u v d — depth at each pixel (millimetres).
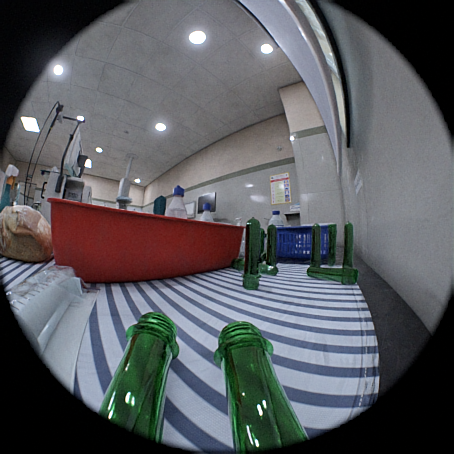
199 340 82
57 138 1377
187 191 3350
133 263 181
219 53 945
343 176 729
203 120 2244
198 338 85
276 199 1917
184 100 1723
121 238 167
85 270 119
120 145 2626
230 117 2173
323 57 88
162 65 1005
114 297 116
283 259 501
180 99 1690
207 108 1946
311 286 194
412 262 62
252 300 165
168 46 736
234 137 2590
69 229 104
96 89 931
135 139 2539
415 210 64
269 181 2016
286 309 133
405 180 79
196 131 2558
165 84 1342
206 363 58
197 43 768
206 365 56
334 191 1013
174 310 126
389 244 139
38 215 104
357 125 211
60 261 89
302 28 52
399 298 65
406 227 85
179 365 52
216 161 2825
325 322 90
